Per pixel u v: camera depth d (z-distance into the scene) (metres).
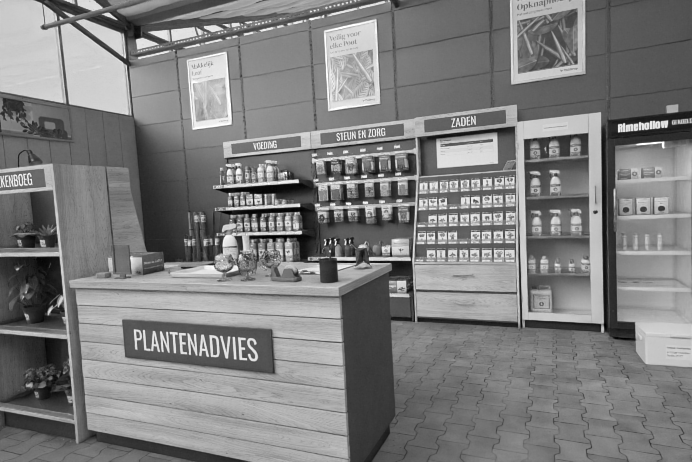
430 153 5.009
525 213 4.304
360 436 2.126
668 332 3.346
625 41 4.265
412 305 4.778
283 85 5.683
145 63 6.506
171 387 2.367
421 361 3.653
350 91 5.339
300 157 5.606
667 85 4.170
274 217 5.501
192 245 6.208
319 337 2.005
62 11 5.743
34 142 5.417
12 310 3.007
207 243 5.943
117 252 2.546
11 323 2.971
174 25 7.402
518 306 4.378
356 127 5.252
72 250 2.642
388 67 5.146
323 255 5.419
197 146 6.280
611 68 4.323
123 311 2.459
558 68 4.486
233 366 2.186
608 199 3.831
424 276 4.714
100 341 2.543
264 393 2.142
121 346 2.486
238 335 2.159
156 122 6.524
